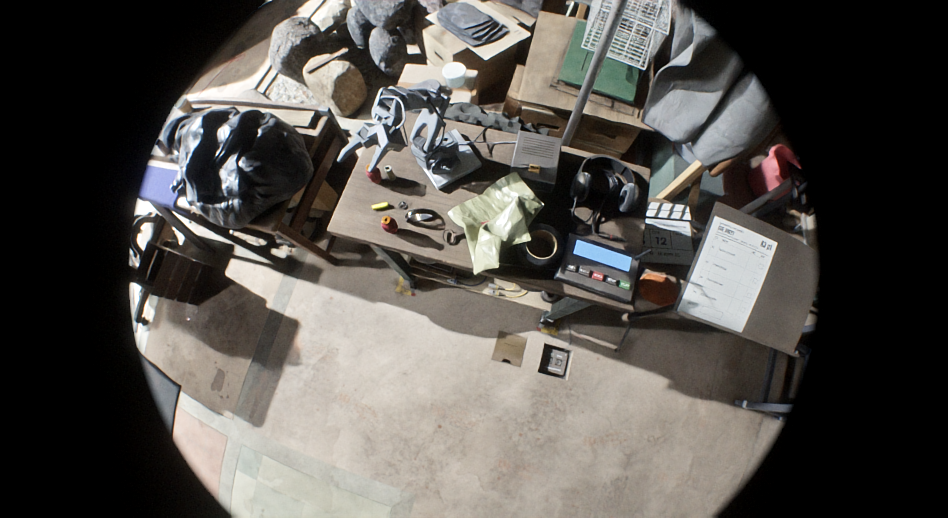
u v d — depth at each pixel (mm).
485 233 760
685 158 1401
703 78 705
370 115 1966
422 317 1618
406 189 866
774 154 1541
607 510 1358
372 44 1827
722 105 719
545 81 1379
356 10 1884
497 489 1398
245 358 1565
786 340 746
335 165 1695
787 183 930
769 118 639
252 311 1633
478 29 1567
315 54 1809
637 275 794
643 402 1492
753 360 1529
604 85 1329
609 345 1570
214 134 989
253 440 1453
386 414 1494
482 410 1496
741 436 1423
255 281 1678
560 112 1450
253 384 1530
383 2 1605
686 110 798
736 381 1503
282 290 1663
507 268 803
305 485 1399
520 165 820
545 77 1386
